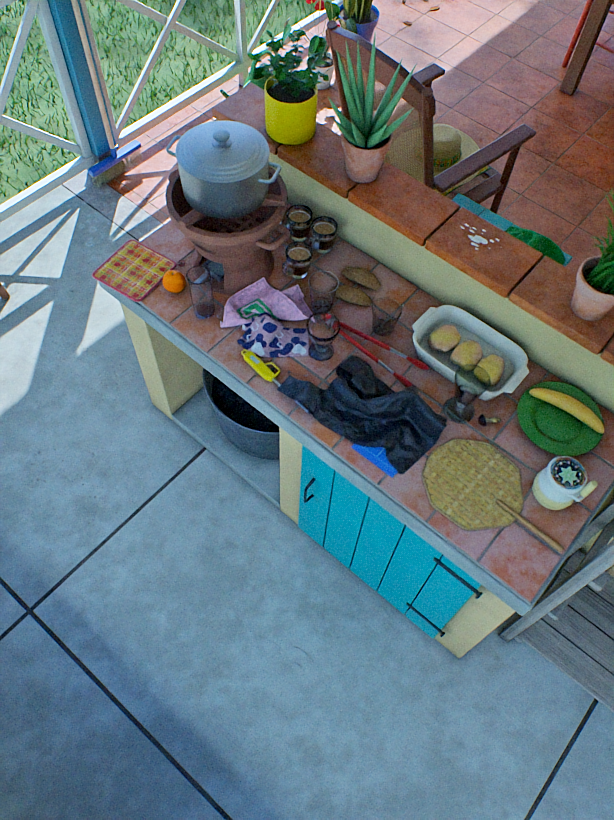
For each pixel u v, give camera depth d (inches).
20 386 106.05
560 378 73.37
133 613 89.19
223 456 99.33
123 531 94.82
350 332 74.99
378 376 72.18
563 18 167.23
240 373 71.54
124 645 87.09
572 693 86.70
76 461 99.96
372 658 87.73
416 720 84.21
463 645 83.47
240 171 64.06
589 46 141.50
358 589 92.23
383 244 78.23
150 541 94.27
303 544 95.10
